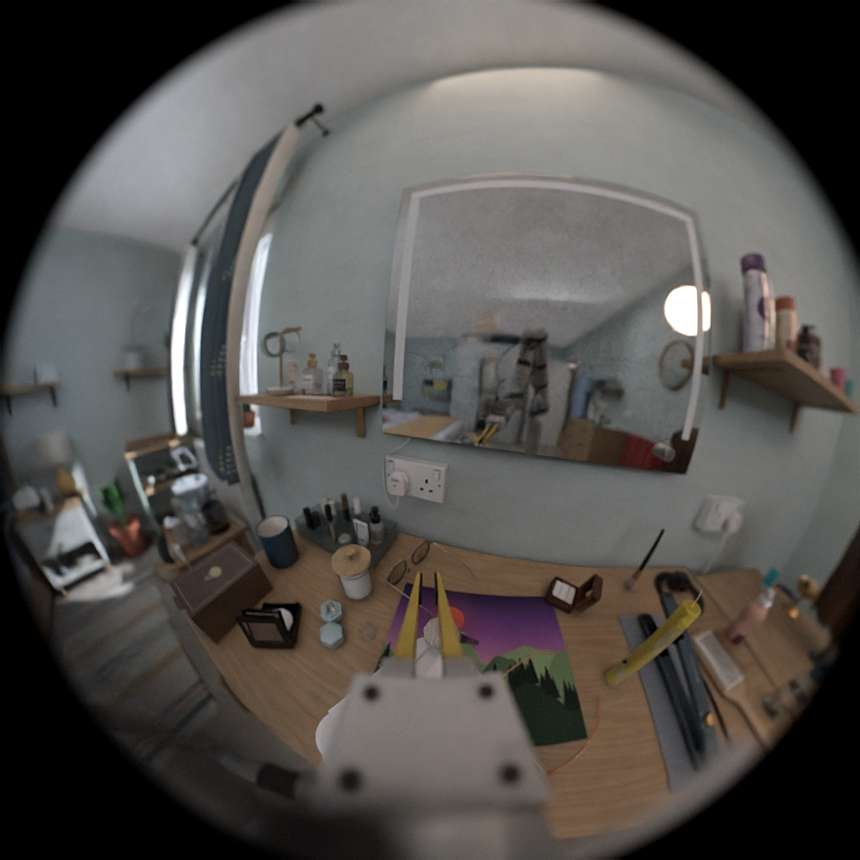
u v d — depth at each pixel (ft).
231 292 1.033
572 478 1.224
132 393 1.817
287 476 2.131
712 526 0.806
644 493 1.075
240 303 1.185
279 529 1.184
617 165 0.531
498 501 1.412
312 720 0.316
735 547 0.776
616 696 0.370
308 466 1.939
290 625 0.691
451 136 0.777
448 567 1.333
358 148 0.957
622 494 1.131
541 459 1.261
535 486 1.311
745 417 0.656
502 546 1.488
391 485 1.409
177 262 1.939
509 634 0.823
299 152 1.069
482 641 0.793
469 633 0.841
